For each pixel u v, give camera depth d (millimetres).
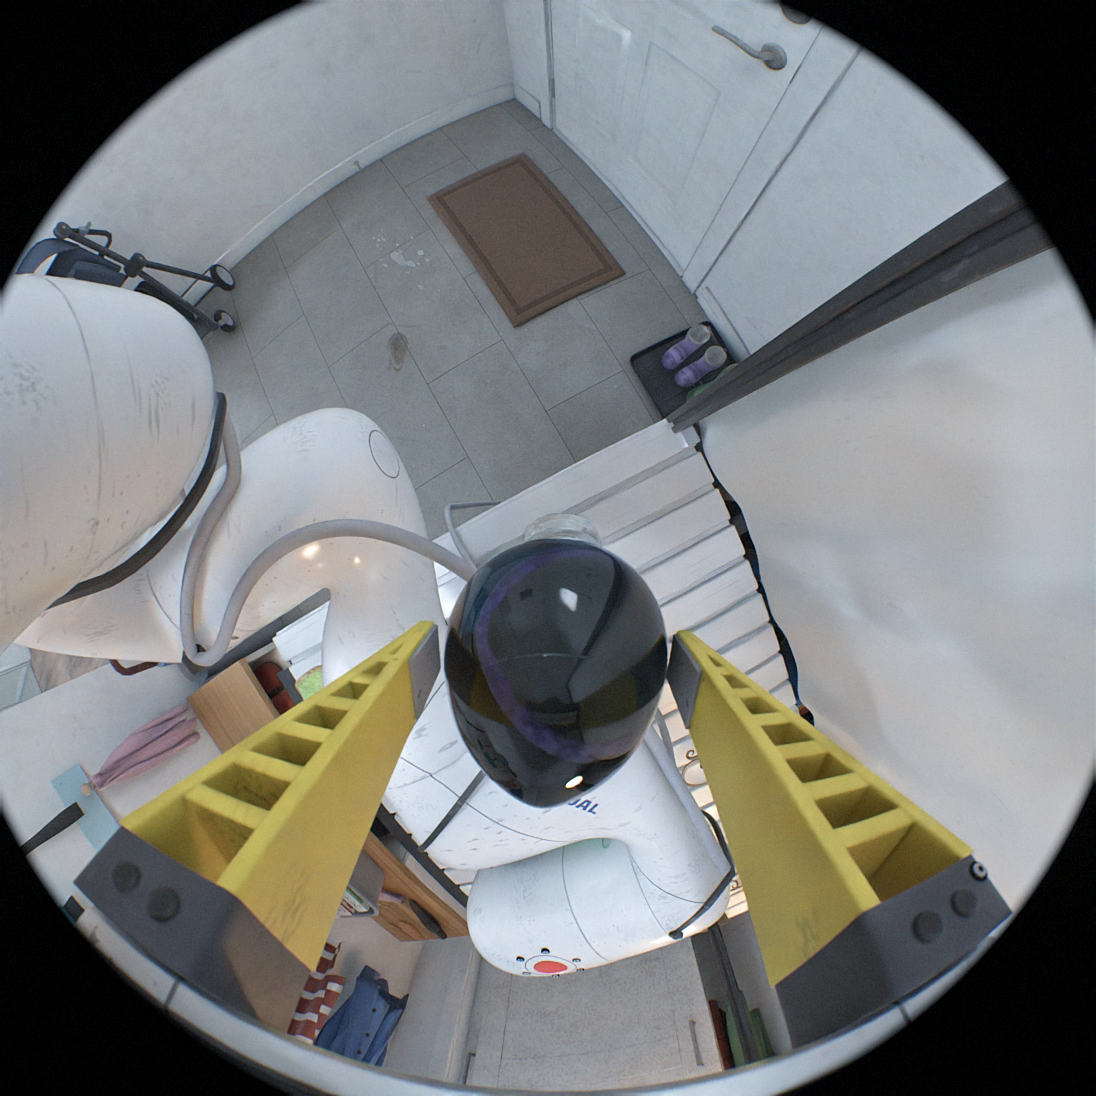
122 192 495
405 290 1255
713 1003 669
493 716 83
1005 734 111
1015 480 88
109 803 541
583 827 167
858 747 316
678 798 169
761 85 364
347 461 163
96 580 79
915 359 113
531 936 167
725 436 354
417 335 1278
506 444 1317
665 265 1200
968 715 145
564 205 1171
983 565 121
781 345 174
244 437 1354
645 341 1246
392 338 1282
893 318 98
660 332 1239
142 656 131
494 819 168
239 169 803
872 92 198
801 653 418
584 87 768
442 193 1178
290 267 1249
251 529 145
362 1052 499
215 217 938
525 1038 661
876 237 445
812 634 351
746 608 443
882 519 198
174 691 975
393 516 189
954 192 224
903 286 86
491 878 208
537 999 817
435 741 187
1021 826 86
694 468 426
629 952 157
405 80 798
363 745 60
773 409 253
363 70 666
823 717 392
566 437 1305
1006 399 76
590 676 82
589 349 1261
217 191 828
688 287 1199
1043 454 68
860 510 218
